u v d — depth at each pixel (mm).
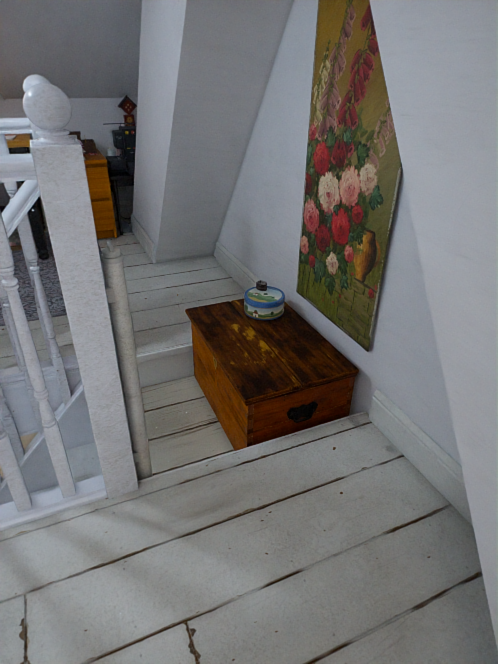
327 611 1046
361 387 1659
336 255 1614
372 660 961
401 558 1162
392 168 1270
